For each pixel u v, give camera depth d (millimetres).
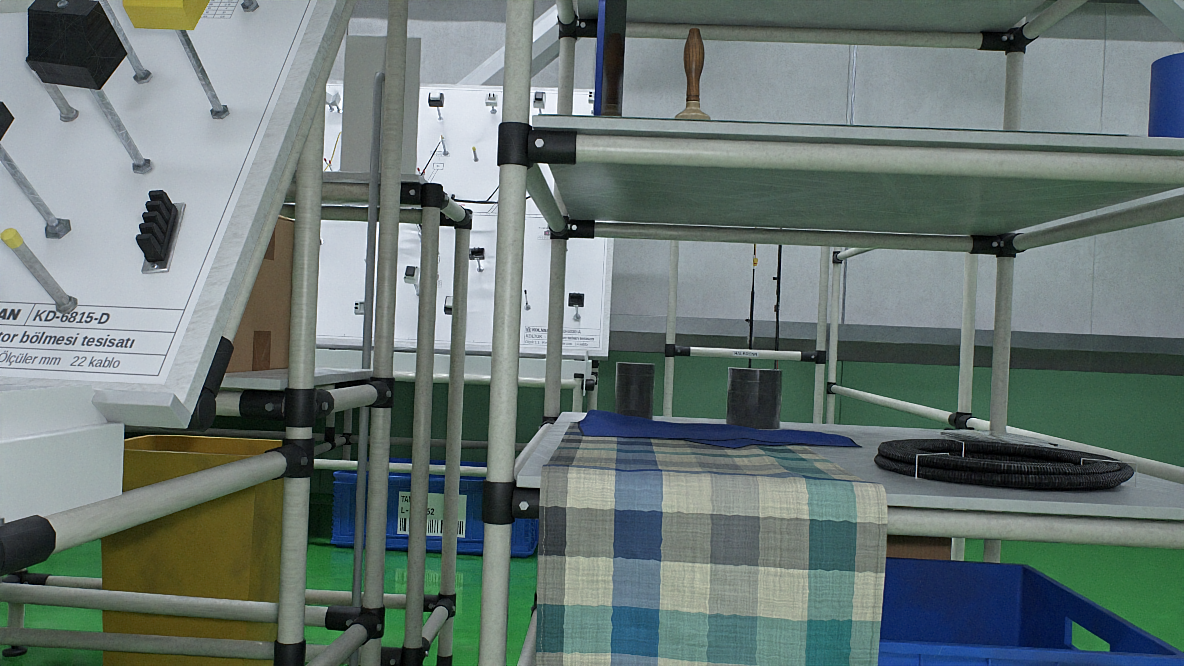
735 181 1261
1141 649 1045
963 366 2215
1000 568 1355
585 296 3051
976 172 966
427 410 1530
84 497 691
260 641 1553
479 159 3271
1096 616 1144
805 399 3707
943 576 1358
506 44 983
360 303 2942
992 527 962
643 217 1690
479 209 3190
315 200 1066
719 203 1473
